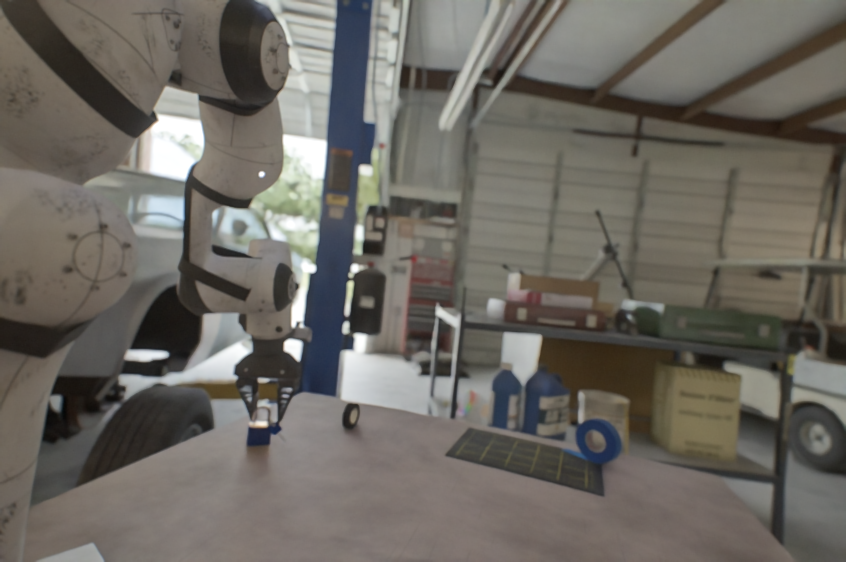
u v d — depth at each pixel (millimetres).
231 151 704
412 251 6987
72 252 354
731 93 6427
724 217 7360
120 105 444
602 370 2725
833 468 4127
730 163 7376
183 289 828
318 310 2983
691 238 7336
